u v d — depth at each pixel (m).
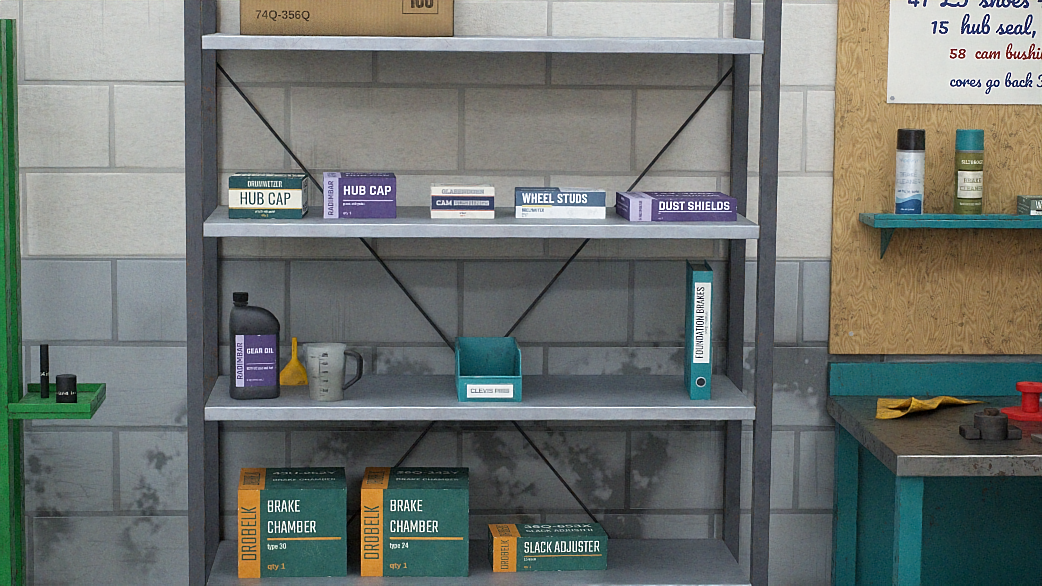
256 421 5.314
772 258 4.874
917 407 5.085
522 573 5.043
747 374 5.372
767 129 4.838
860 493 5.392
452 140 5.261
